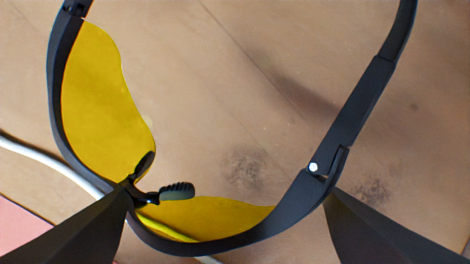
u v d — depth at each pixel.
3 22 0.235
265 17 0.254
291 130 0.256
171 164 0.246
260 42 0.254
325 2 0.259
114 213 0.109
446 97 0.269
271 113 0.254
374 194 0.262
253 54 0.253
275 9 0.255
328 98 0.259
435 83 0.268
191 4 0.249
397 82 0.265
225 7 0.251
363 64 0.262
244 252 0.251
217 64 0.250
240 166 0.251
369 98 0.085
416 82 0.266
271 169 0.254
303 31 0.257
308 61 0.258
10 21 0.236
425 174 0.266
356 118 0.086
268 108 0.254
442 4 0.269
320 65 0.258
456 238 0.268
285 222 0.092
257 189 0.252
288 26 0.256
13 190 0.235
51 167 0.238
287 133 0.255
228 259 0.250
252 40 0.253
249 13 0.253
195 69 0.249
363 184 0.261
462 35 0.271
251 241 0.095
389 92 0.264
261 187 0.253
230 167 0.251
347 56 0.261
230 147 0.251
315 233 0.257
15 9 0.236
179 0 0.248
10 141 0.232
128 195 0.134
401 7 0.085
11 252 0.079
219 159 0.250
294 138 0.256
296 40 0.257
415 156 0.266
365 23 0.263
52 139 0.238
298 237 0.255
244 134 0.252
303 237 0.256
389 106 0.264
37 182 0.237
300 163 0.256
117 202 0.113
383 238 0.087
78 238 0.089
